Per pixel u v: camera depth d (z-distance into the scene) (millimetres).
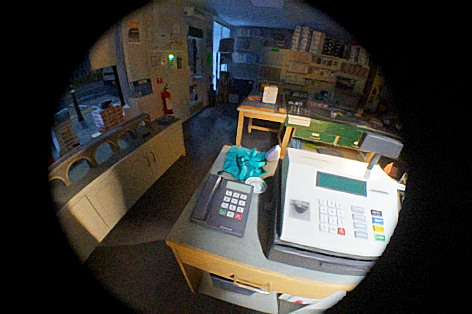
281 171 632
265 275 422
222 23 4287
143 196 1751
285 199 446
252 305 913
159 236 1384
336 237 368
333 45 3181
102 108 1561
